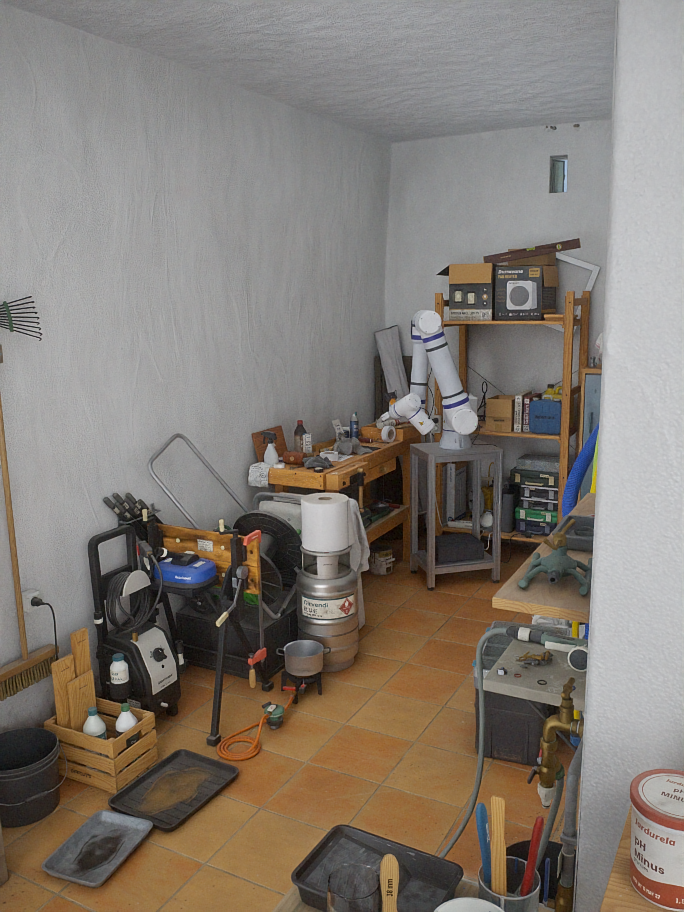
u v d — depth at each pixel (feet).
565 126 16.717
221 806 9.350
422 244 18.675
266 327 14.930
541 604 4.426
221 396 13.877
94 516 11.416
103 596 10.865
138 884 8.095
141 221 11.735
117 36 10.580
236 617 11.375
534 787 9.595
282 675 12.042
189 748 10.581
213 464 13.822
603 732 4.173
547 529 17.055
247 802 9.418
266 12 9.845
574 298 15.712
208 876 8.201
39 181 10.041
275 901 7.840
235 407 14.260
